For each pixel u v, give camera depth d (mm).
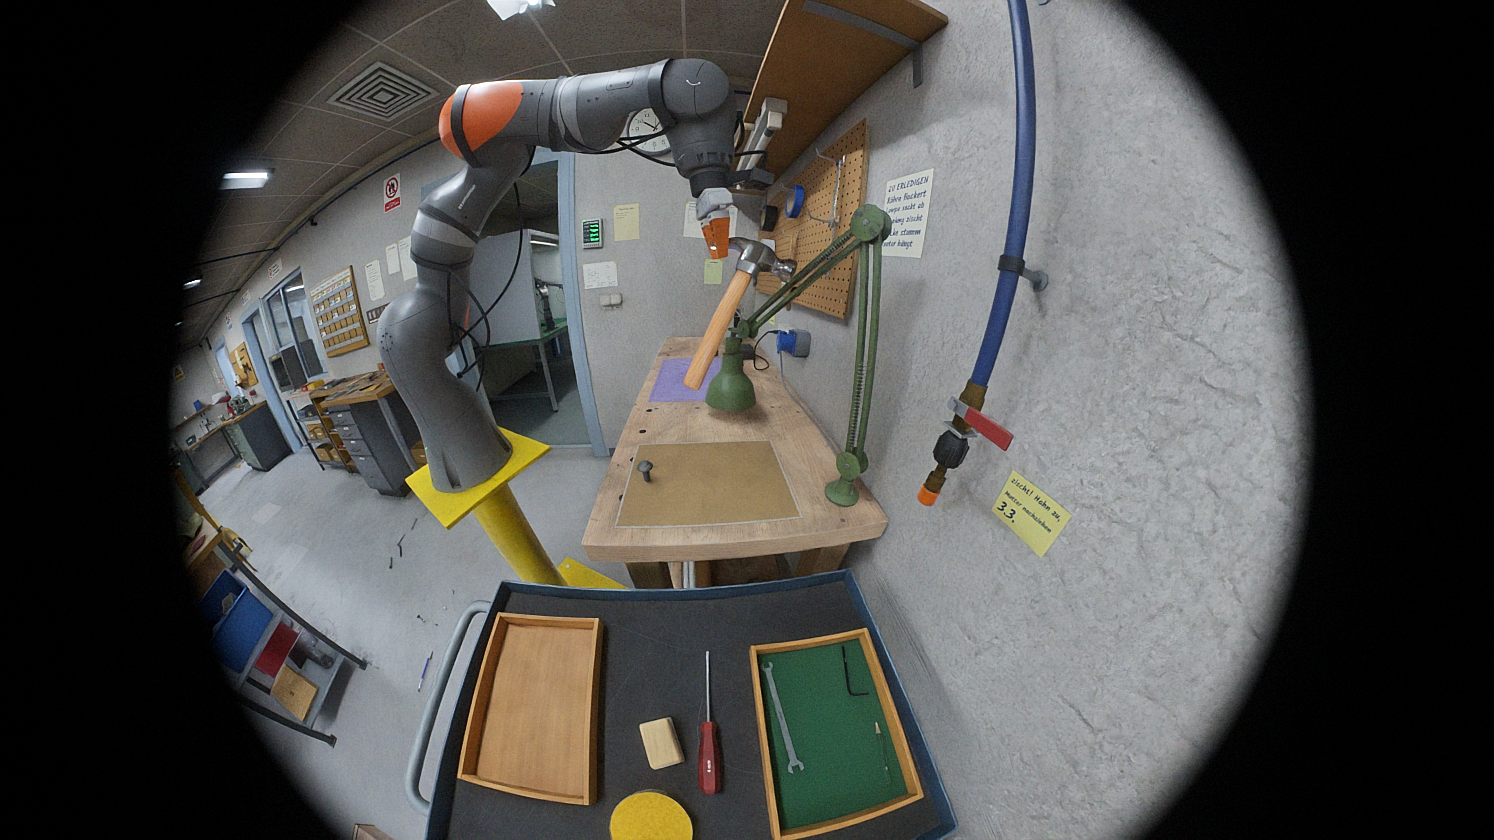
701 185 354
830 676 303
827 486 543
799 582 430
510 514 630
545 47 452
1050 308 177
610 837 108
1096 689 83
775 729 243
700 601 410
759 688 275
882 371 495
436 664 591
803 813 149
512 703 213
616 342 1645
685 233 1380
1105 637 97
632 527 433
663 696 275
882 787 163
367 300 998
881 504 504
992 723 175
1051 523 184
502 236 1666
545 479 1745
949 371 334
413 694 437
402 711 355
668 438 676
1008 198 185
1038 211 157
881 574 486
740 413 811
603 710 244
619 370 1740
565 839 91
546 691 243
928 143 264
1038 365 202
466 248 336
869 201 449
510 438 667
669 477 551
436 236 271
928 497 303
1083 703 88
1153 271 69
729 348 692
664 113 253
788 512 487
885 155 364
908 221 359
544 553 780
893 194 376
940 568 339
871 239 330
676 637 353
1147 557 82
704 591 403
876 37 188
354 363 1162
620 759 194
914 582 391
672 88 222
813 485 554
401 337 294
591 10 335
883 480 501
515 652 276
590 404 1811
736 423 759
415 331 314
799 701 275
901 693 256
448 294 346
